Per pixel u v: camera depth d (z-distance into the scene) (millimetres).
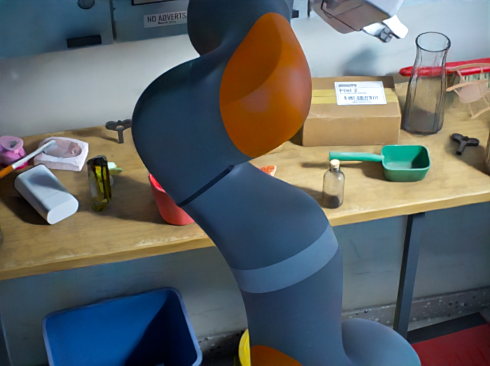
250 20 1321
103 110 2221
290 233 1314
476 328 2868
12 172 2138
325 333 1340
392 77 2232
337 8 1654
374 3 1544
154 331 2628
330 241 1350
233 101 1241
